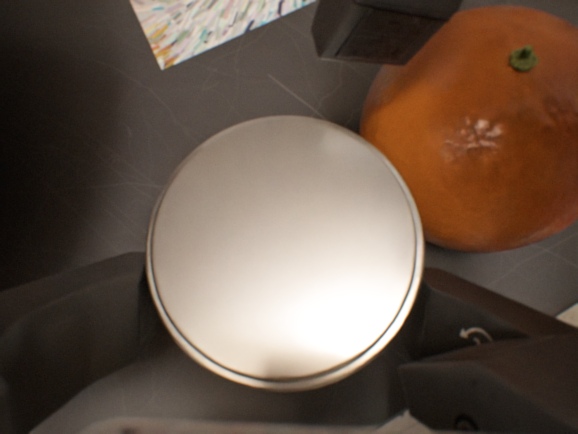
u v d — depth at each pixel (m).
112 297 0.108
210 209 0.118
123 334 0.113
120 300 0.110
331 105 0.216
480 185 0.124
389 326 0.107
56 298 0.093
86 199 0.211
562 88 0.119
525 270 0.187
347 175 0.118
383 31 0.096
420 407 0.076
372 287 0.110
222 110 0.219
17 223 0.211
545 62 0.121
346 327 0.107
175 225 0.118
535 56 0.119
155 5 0.240
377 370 0.181
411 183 0.136
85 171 0.216
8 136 0.224
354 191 0.117
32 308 0.088
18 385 0.083
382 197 0.116
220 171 0.121
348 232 0.114
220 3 0.237
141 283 0.117
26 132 0.224
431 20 0.095
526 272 0.187
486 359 0.066
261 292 0.111
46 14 0.244
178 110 0.221
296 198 0.117
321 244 0.114
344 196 0.117
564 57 0.122
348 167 0.119
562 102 0.118
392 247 0.112
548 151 0.118
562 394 0.058
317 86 0.219
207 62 0.228
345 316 0.108
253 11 0.234
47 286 0.100
